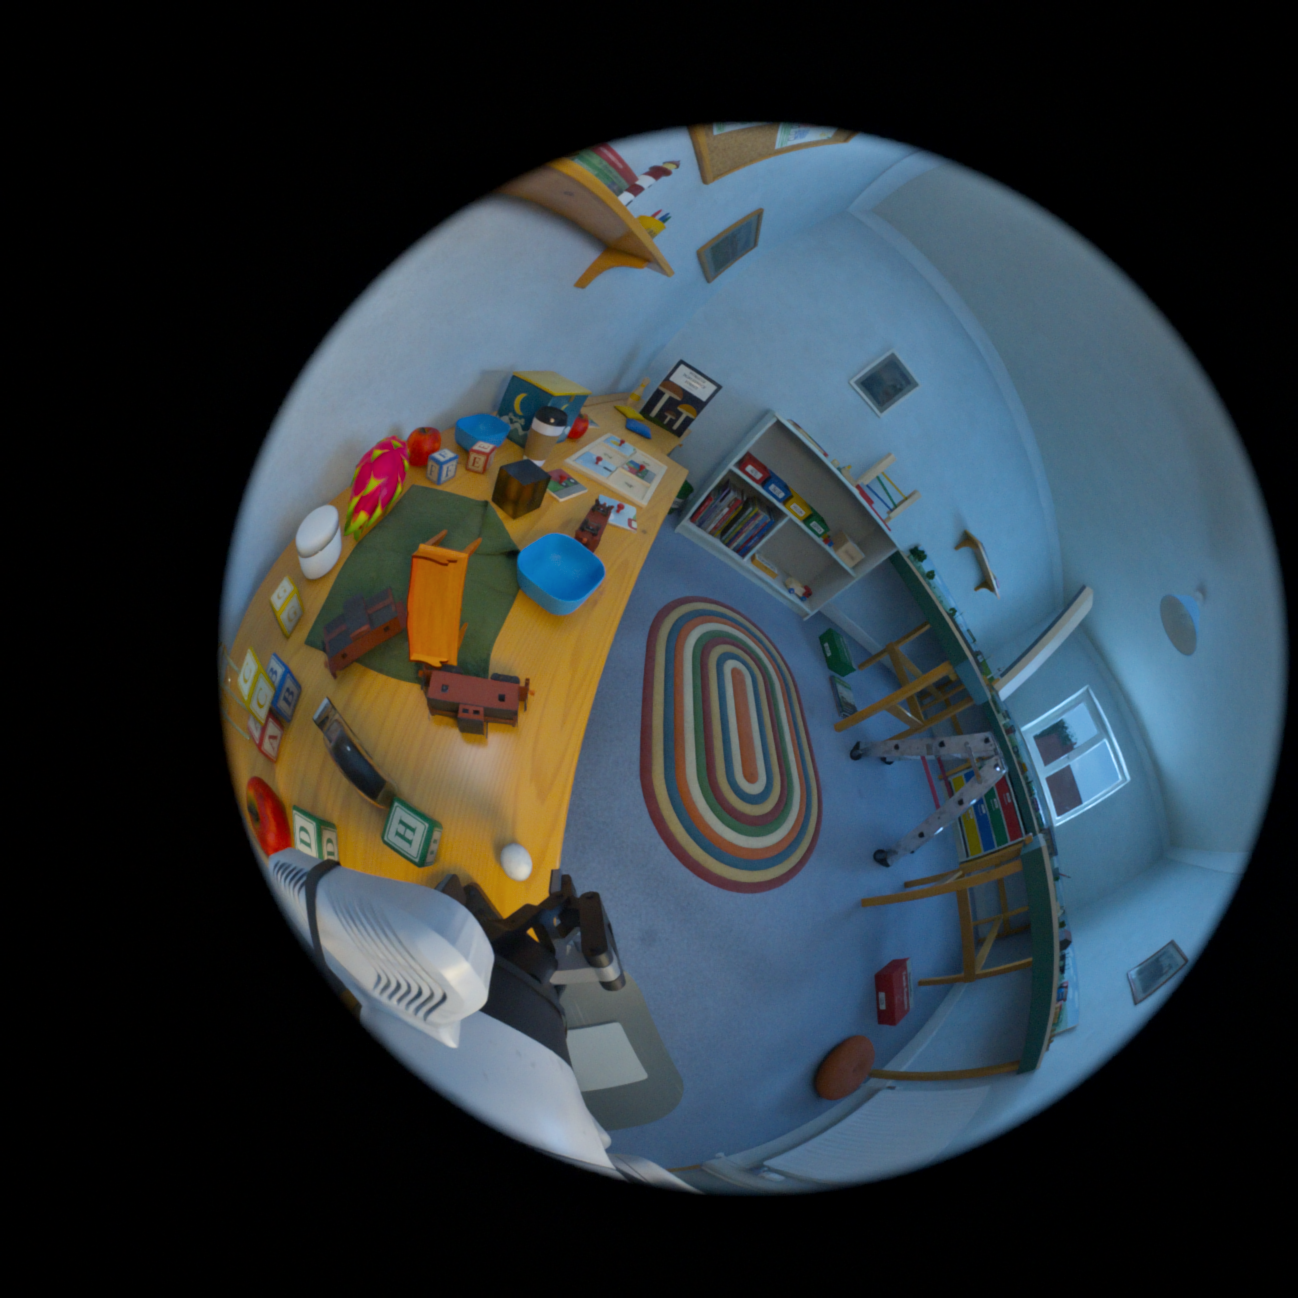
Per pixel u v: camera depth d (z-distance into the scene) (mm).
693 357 1077
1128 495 565
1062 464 1038
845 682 2024
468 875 123
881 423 1374
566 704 273
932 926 1287
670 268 252
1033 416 969
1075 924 802
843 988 702
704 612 1397
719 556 1779
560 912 103
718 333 973
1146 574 693
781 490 1472
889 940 1006
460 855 128
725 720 1135
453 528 236
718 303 822
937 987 948
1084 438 659
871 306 785
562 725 259
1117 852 944
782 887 874
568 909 105
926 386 1134
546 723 248
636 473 591
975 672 1271
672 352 1037
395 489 141
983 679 1400
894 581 2316
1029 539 1870
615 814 679
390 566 155
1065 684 2184
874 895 1135
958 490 1656
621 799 715
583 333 419
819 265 602
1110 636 1479
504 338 209
